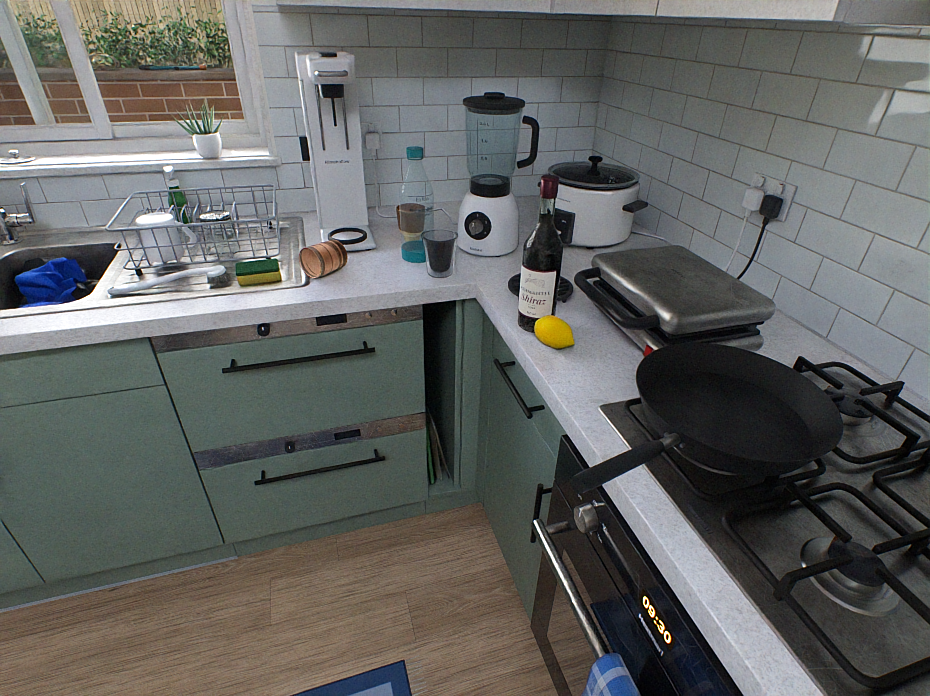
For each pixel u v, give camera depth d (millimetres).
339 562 1625
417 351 1335
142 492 1316
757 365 828
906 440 758
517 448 1227
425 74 1521
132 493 1309
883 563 588
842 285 1007
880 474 715
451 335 1411
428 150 1638
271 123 1479
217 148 1465
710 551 627
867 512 680
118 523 1345
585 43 1607
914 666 502
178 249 1254
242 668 1358
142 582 1552
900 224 893
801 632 544
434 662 1383
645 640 697
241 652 1392
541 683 1346
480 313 1331
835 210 999
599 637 726
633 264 1053
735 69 1176
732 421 754
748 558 608
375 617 1481
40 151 1446
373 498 1573
